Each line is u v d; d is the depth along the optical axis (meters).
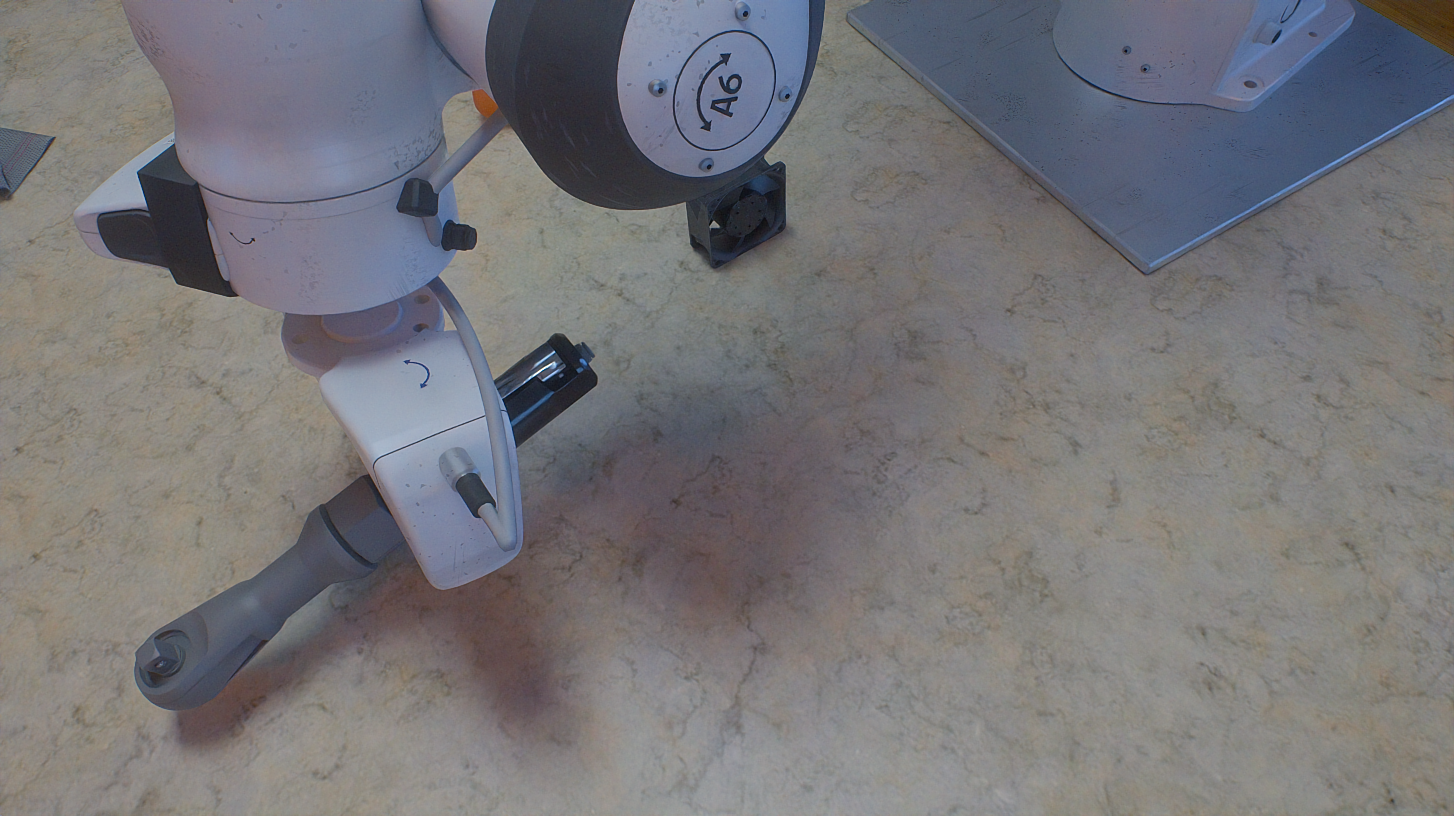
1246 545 0.525
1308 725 0.471
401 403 0.363
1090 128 0.700
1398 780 0.455
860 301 0.632
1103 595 0.513
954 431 0.574
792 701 0.489
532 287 0.652
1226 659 0.491
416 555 0.371
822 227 0.671
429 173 0.351
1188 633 0.499
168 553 0.551
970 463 0.561
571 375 0.478
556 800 0.467
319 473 0.577
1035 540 0.532
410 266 0.360
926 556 0.530
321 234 0.334
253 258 0.341
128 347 0.638
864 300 0.633
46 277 0.677
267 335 0.638
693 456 0.572
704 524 0.547
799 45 0.291
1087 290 0.629
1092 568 0.521
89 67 0.810
